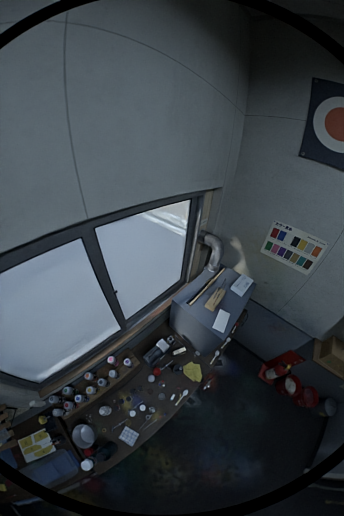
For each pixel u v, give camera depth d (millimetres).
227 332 766
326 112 338
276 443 636
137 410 694
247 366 1430
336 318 676
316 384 874
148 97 303
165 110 360
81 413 623
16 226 250
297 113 459
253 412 984
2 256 265
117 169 371
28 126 175
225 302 945
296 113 463
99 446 468
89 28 101
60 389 622
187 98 379
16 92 119
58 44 98
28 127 176
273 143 650
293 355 1042
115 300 711
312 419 696
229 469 535
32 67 105
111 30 126
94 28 105
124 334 920
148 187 481
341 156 393
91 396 704
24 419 456
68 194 311
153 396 778
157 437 868
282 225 834
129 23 127
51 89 159
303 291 856
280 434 703
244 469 499
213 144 607
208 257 1321
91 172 325
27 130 178
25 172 217
